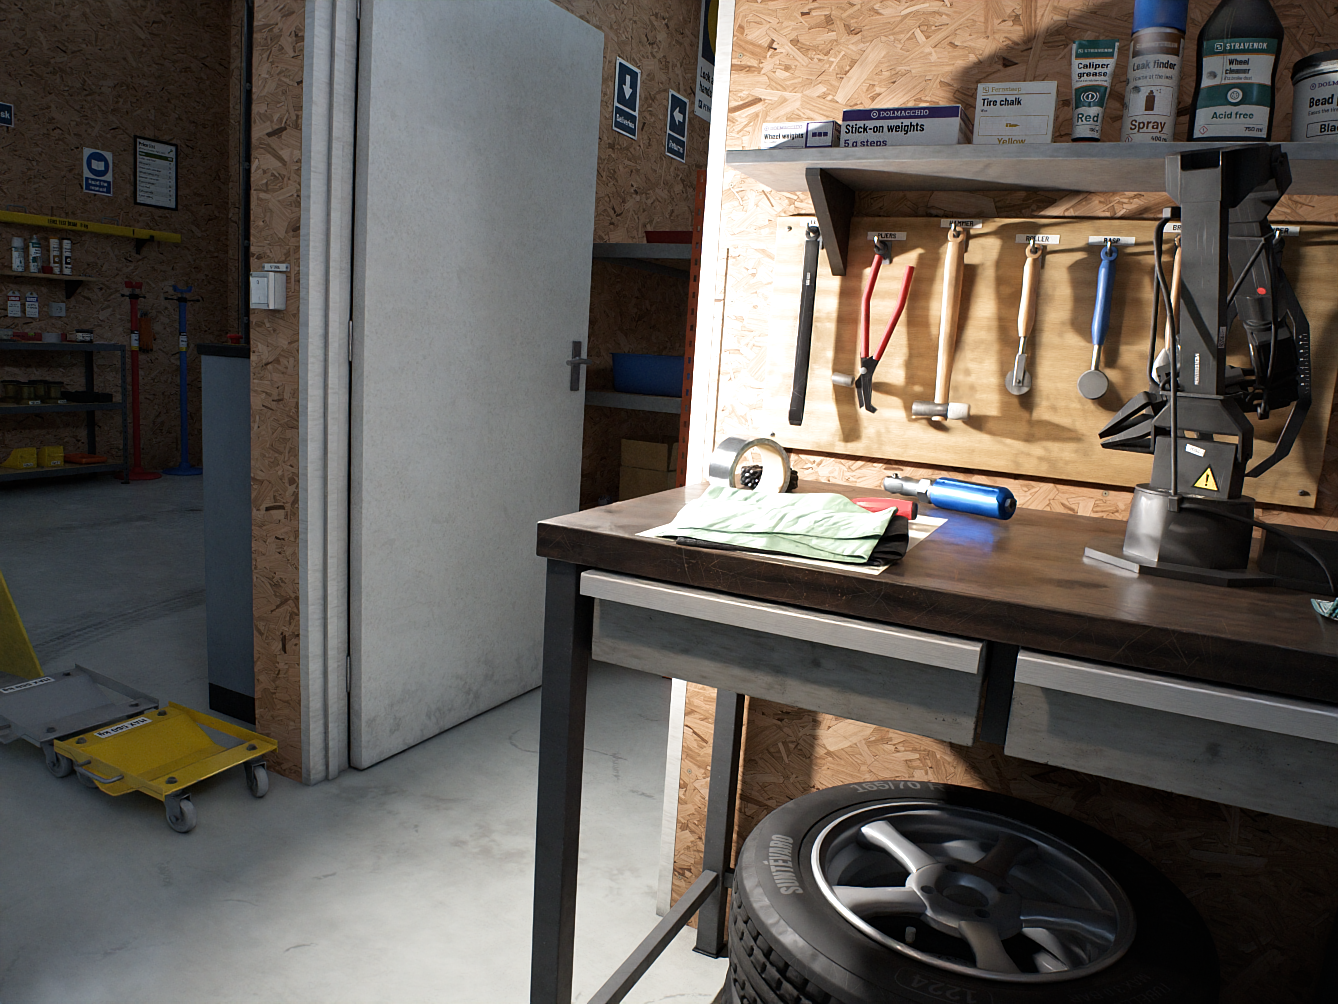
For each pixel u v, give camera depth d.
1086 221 1.280
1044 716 0.830
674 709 1.698
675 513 1.135
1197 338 0.961
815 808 1.277
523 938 1.674
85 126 5.691
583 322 2.845
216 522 2.450
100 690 2.441
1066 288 1.303
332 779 2.220
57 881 1.716
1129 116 1.126
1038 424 1.343
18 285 5.474
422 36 2.099
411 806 2.122
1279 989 1.296
